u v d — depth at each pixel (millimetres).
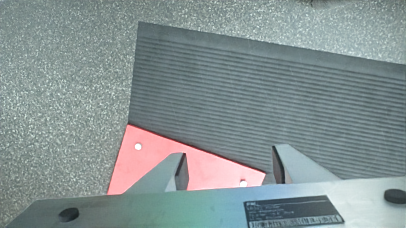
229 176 947
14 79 946
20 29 909
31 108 964
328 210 87
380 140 898
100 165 991
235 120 917
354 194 94
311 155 926
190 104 917
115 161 983
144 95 921
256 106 903
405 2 814
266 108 902
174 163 171
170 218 93
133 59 904
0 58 934
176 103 921
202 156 939
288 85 882
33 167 1011
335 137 906
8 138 994
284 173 154
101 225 93
